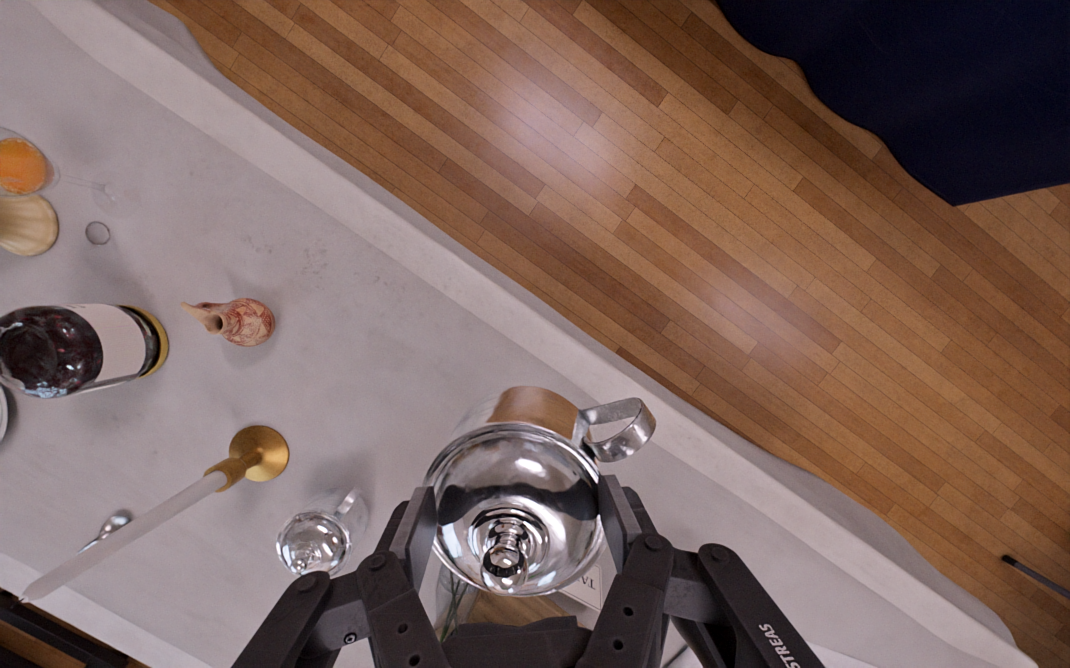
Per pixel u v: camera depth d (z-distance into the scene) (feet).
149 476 1.696
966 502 4.526
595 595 1.676
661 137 3.932
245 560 1.756
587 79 3.844
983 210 4.126
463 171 3.910
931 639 1.913
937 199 4.096
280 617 0.328
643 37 3.815
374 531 1.760
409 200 3.926
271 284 1.608
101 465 1.684
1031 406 4.409
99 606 1.764
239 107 1.538
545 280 4.065
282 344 1.646
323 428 1.696
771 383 4.278
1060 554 4.647
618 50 3.822
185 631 1.762
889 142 3.848
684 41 3.831
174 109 1.529
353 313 1.621
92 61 1.496
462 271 1.639
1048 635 4.776
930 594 1.894
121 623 1.777
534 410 0.600
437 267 1.633
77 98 1.488
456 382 1.672
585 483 0.529
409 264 1.628
